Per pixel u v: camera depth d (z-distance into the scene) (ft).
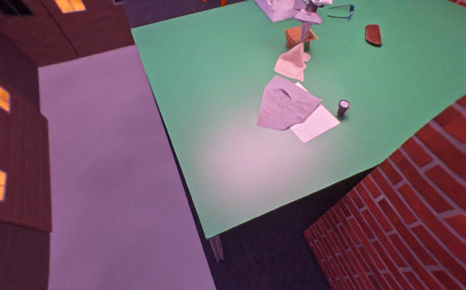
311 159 3.474
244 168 3.404
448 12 5.074
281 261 5.278
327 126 3.754
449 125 1.916
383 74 4.306
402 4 5.308
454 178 2.021
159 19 9.530
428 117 3.839
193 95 4.069
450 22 4.930
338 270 4.479
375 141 3.622
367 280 3.683
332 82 4.209
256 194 3.218
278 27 4.961
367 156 3.498
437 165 2.096
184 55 4.550
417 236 2.543
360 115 3.859
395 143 3.605
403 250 2.789
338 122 3.791
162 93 4.089
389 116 3.850
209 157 3.490
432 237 2.395
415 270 2.746
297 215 5.764
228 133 3.694
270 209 3.120
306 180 3.316
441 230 2.289
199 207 3.133
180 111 3.902
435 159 2.093
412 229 2.568
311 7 3.719
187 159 3.475
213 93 4.091
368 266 3.535
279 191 3.238
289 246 5.427
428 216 2.345
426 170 2.198
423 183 2.268
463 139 1.875
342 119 3.821
